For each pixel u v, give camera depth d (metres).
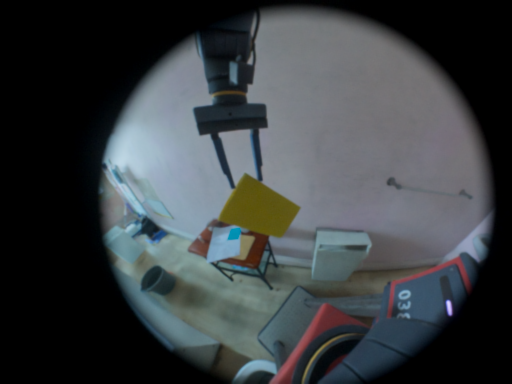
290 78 0.336
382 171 0.497
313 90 0.355
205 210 0.879
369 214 0.661
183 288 0.825
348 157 0.490
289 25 0.210
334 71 0.302
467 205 0.476
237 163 0.582
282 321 0.620
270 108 0.412
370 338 0.051
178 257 1.121
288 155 0.526
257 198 0.281
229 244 0.629
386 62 0.241
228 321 0.675
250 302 0.842
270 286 0.912
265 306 0.824
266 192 0.292
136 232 1.255
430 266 0.963
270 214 0.321
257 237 0.694
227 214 0.249
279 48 0.268
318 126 0.434
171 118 0.443
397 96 0.304
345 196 0.612
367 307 0.238
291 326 0.593
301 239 0.898
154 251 1.107
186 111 0.424
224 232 0.715
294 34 0.231
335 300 0.405
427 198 0.526
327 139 0.460
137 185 0.896
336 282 1.013
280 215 0.344
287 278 1.065
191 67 0.294
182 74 0.308
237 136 0.496
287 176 0.591
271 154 0.533
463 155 0.333
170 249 1.197
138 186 0.903
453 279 0.083
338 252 0.680
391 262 0.975
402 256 0.909
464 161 0.346
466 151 0.317
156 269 0.770
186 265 1.054
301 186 0.615
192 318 0.621
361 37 0.206
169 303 0.659
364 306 0.249
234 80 0.091
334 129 0.431
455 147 0.331
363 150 0.460
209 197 0.774
